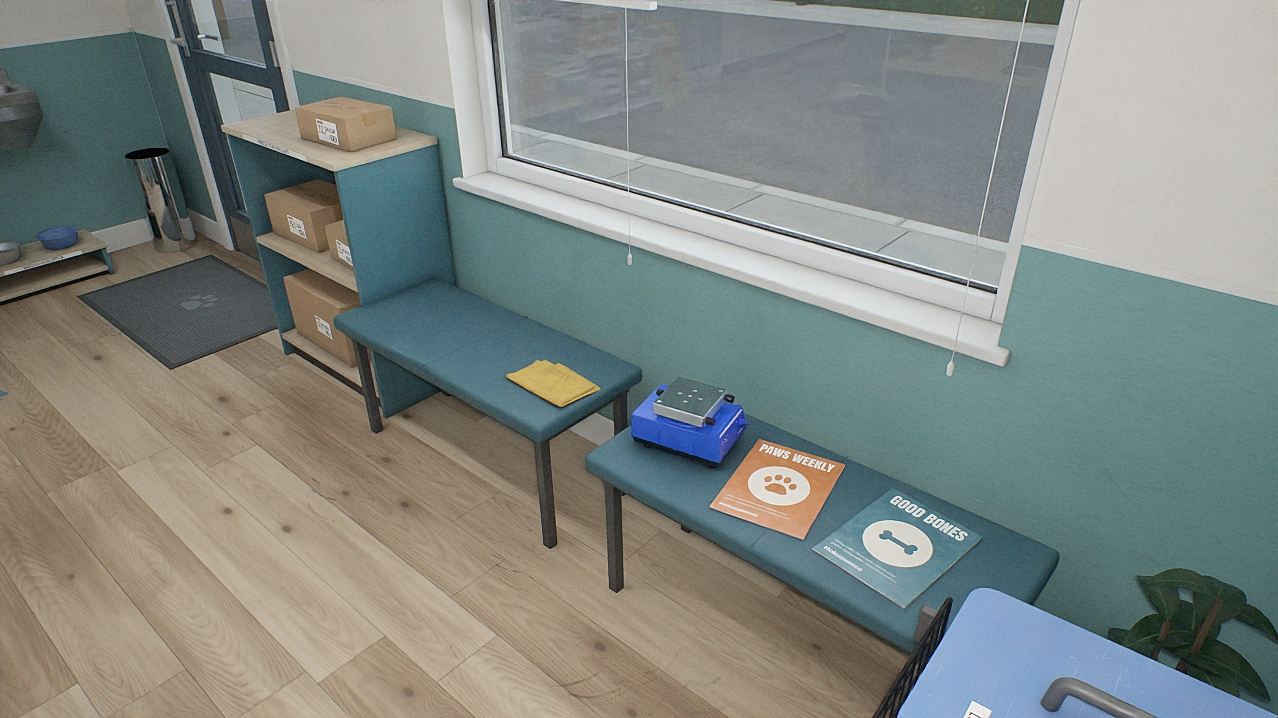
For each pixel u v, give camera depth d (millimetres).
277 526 2399
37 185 3892
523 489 2524
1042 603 1823
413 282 2759
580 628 2054
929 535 1677
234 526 2402
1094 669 907
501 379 2237
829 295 1871
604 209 2378
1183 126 1307
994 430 1736
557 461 2642
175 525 2411
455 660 1977
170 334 3422
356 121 2489
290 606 2134
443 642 2024
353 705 1874
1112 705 815
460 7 2433
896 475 1954
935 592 1552
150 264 4068
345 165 2429
